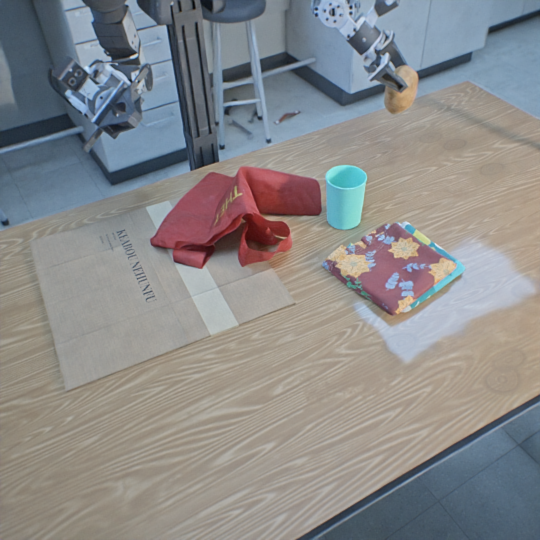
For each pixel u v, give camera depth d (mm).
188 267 1022
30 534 700
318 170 1239
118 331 918
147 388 843
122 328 923
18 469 760
